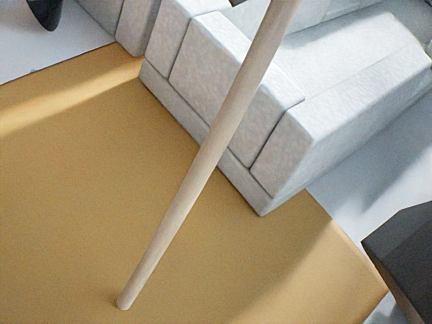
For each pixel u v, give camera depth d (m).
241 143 0.310
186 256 0.294
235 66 0.293
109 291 0.276
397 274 0.060
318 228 0.318
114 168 0.324
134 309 0.271
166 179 0.325
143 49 0.383
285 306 0.282
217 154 0.176
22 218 0.295
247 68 0.150
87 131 0.338
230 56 0.295
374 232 0.081
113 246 0.292
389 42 0.438
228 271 0.292
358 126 0.307
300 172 0.290
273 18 0.136
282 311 0.280
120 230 0.299
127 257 0.289
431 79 0.397
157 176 0.325
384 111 0.332
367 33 0.438
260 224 0.314
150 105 0.360
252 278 0.291
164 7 0.325
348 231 0.321
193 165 0.186
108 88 0.364
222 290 0.284
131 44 0.381
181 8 0.314
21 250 0.283
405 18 0.477
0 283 0.270
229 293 0.283
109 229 0.298
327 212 0.328
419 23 0.480
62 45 0.384
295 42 0.403
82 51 0.384
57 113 0.343
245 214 0.317
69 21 0.402
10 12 0.399
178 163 0.334
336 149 0.311
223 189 0.327
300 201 0.330
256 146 0.300
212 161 0.179
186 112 0.342
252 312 0.278
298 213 0.323
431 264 0.056
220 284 0.286
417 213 0.073
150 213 0.308
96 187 0.314
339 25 0.435
